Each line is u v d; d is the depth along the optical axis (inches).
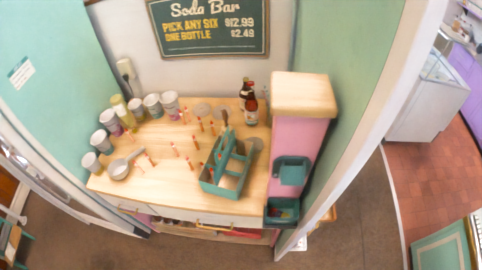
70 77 27.55
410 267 44.54
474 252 21.32
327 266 50.26
